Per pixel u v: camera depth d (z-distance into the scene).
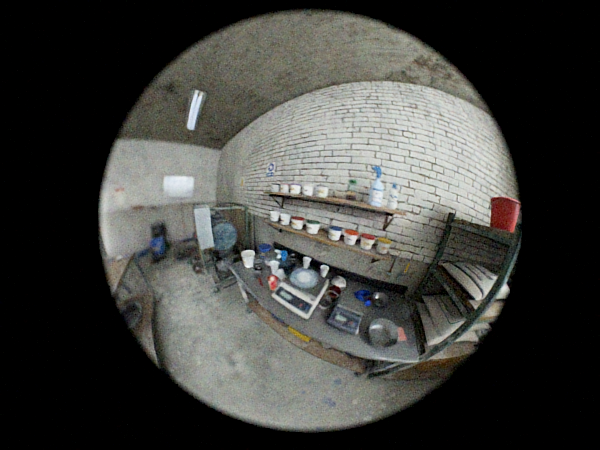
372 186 0.587
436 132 0.310
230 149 1.860
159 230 0.988
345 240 0.715
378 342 0.279
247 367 0.305
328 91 0.662
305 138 0.907
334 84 0.587
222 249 1.248
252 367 0.323
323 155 0.853
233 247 1.418
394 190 0.523
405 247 0.622
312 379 0.305
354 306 0.494
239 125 1.360
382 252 0.585
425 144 0.406
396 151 0.554
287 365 0.432
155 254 0.743
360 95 0.537
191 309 0.579
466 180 0.246
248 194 1.507
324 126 0.790
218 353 0.309
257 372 0.289
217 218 1.254
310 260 0.955
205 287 1.019
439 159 0.369
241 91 0.592
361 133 0.654
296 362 0.477
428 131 0.352
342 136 0.737
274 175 1.171
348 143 0.727
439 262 0.451
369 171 0.695
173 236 1.526
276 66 0.351
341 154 0.776
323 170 0.878
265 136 1.190
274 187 0.975
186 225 1.902
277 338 0.721
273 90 0.695
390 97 0.410
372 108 0.537
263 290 0.631
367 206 0.558
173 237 1.526
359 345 0.290
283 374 0.331
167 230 1.348
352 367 0.345
